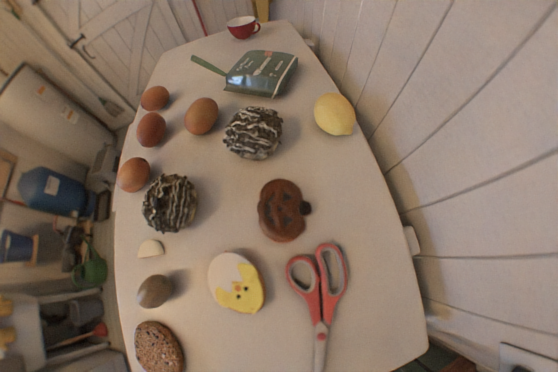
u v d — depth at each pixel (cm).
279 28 41.6
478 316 11.0
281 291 18.4
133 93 121.1
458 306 14.6
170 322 16.8
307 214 21.0
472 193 13.3
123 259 20.0
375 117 30.2
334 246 18.9
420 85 17.3
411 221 25.7
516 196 8.0
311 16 40.5
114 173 116.4
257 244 20.6
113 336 73.6
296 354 15.3
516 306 6.4
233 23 37.6
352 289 17.9
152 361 13.2
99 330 68.7
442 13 9.5
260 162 24.6
